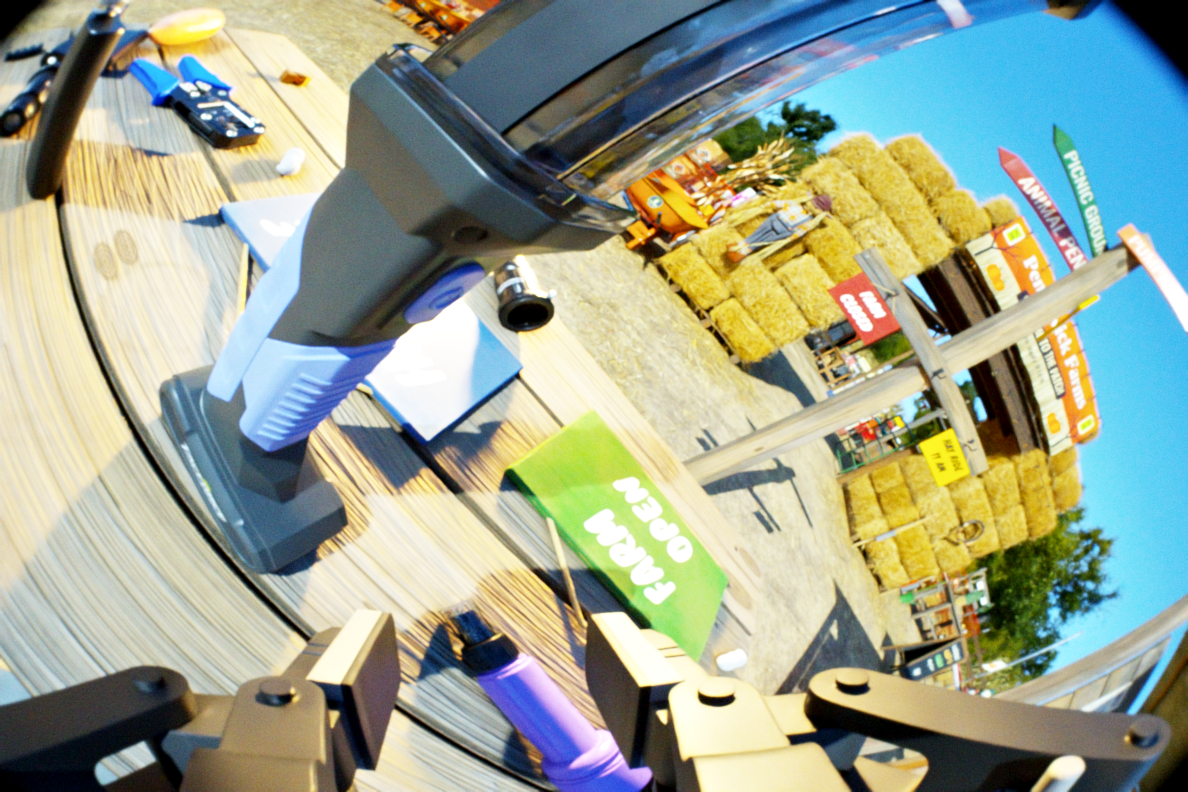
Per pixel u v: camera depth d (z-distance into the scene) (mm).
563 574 274
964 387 47301
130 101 156
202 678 108
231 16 1376
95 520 107
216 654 119
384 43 3057
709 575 388
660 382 2682
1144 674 434
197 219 197
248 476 137
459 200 60
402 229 74
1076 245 872
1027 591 12831
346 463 214
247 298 210
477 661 185
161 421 148
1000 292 2884
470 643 191
